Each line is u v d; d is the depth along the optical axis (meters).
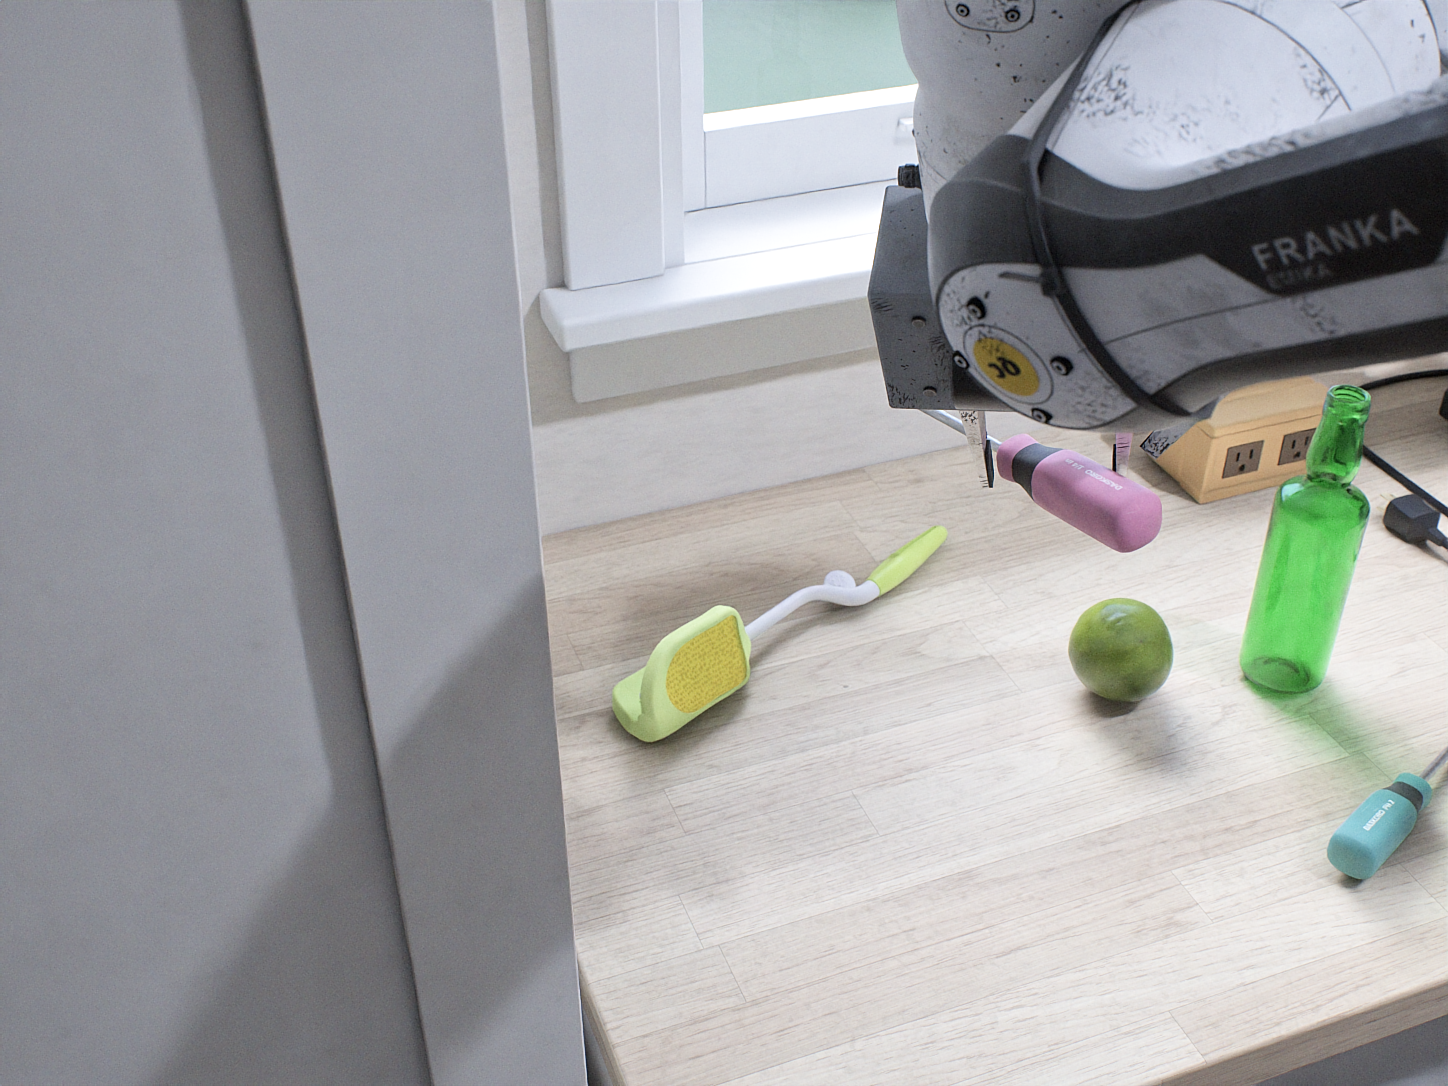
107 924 0.610
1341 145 0.374
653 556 1.268
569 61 1.075
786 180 1.300
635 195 1.145
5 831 0.571
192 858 0.607
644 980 0.925
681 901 0.974
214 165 0.472
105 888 0.600
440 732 0.607
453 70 0.474
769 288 1.177
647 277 1.185
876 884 0.984
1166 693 1.129
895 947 0.944
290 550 0.551
